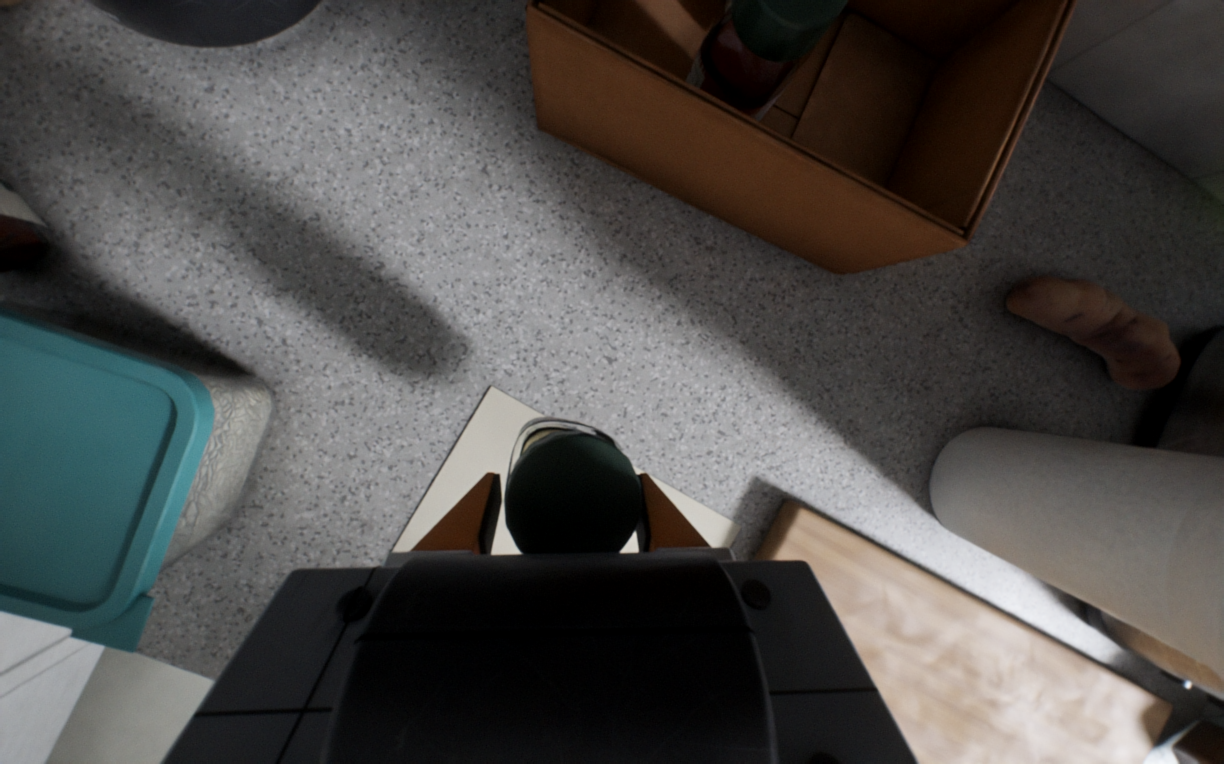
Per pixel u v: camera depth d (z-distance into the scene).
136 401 0.179
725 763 0.052
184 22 0.212
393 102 0.252
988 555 0.312
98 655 0.967
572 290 0.269
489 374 0.266
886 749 0.065
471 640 0.057
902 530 0.303
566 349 0.270
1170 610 0.180
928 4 0.248
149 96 0.238
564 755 0.051
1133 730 0.312
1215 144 0.287
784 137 0.187
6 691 0.782
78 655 0.910
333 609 0.078
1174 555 0.178
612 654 0.057
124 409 0.179
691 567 0.072
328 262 0.252
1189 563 0.171
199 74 0.240
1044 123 0.301
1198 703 0.340
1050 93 0.300
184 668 0.254
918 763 0.065
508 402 0.267
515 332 0.266
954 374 0.302
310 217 0.250
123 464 0.180
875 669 0.286
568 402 0.272
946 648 0.291
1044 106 0.300
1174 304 0.320
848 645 0.079
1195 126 0.283
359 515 0.261
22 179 0.233
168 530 0.185
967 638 0.293
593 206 0.268
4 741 0.835
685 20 0.261
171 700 1.100
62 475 0.177
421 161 0.255
